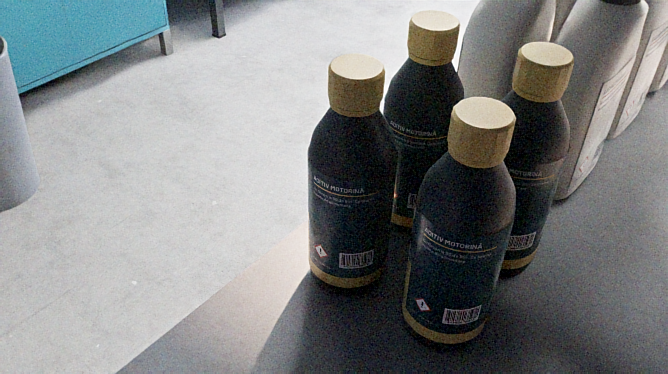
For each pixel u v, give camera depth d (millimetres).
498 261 367
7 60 1859
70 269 1859
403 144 441
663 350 420
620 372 406
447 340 402
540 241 497
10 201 2037
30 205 2068
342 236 407
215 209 2072
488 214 338
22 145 1995
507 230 352
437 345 409
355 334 425
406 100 423
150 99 2570
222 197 2118
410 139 435
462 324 393
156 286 1816
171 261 1891
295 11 3231
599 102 469
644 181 557
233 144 2347
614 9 454
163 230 1992
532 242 443
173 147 2325
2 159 1936
